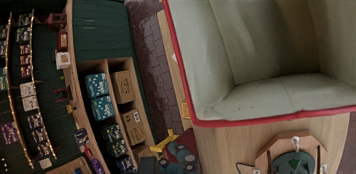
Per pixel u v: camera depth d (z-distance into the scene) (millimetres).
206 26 278
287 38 288
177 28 192
